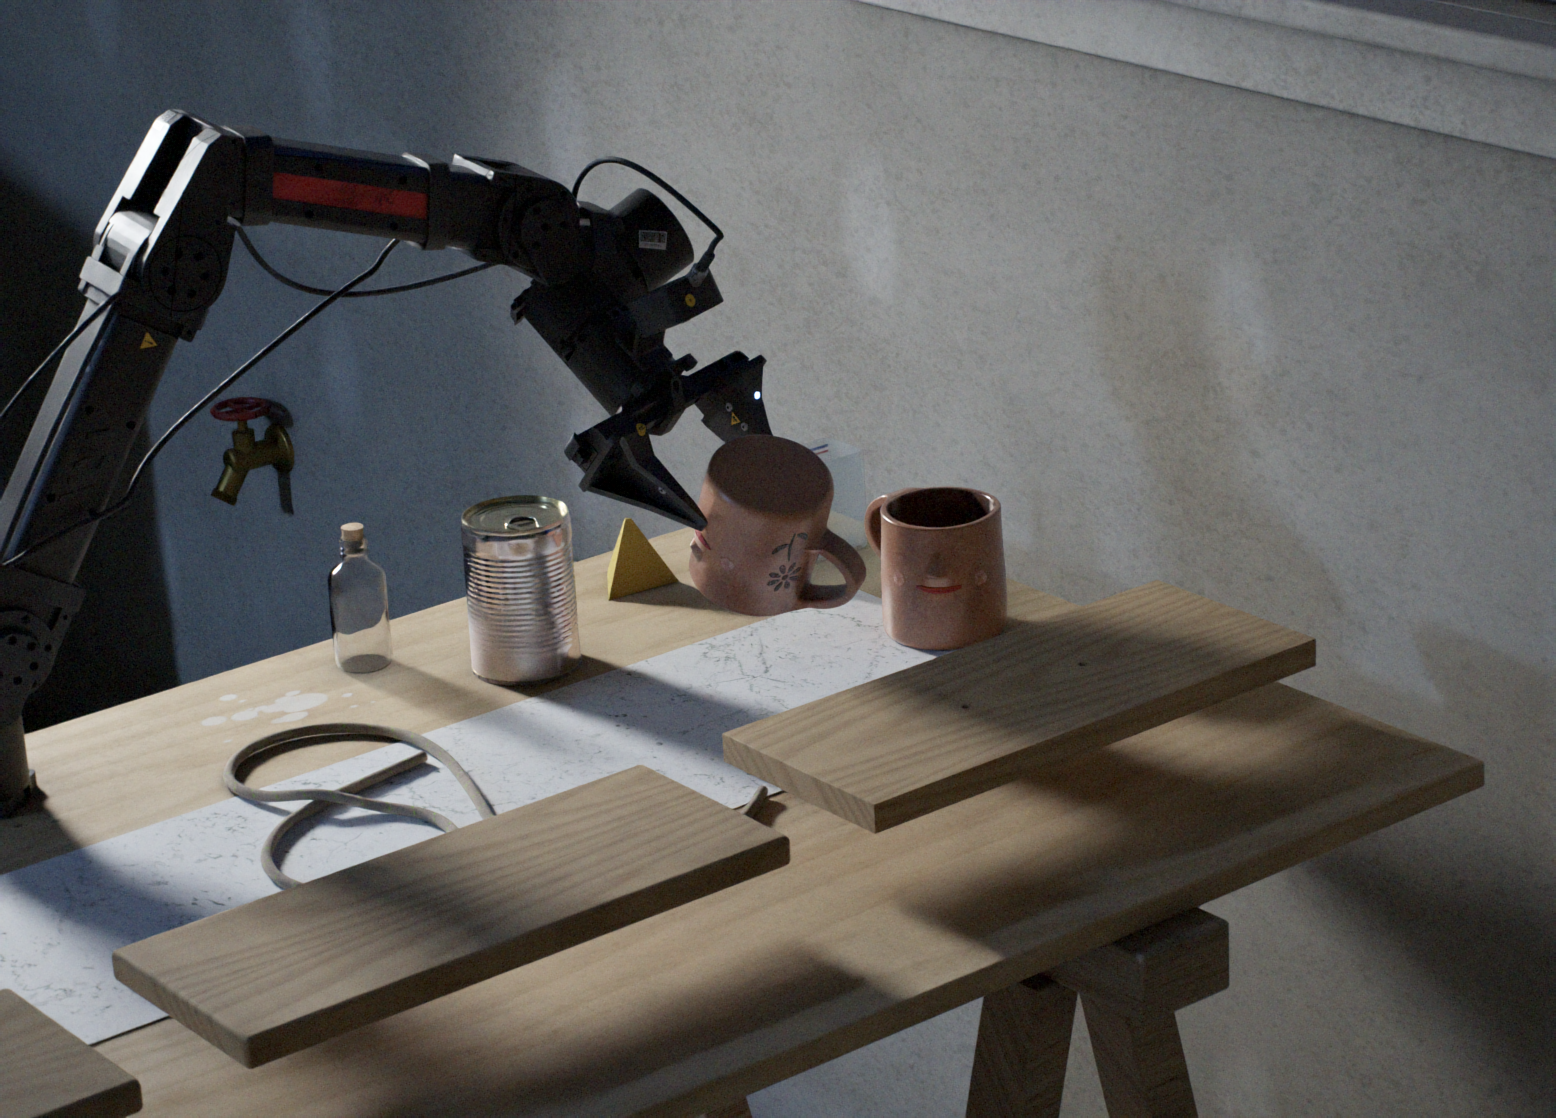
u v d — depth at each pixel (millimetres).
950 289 2954
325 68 3609
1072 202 2816
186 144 2479
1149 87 2719
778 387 3164
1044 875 2312
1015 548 2971
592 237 2571
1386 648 2672
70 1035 2033
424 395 3617
